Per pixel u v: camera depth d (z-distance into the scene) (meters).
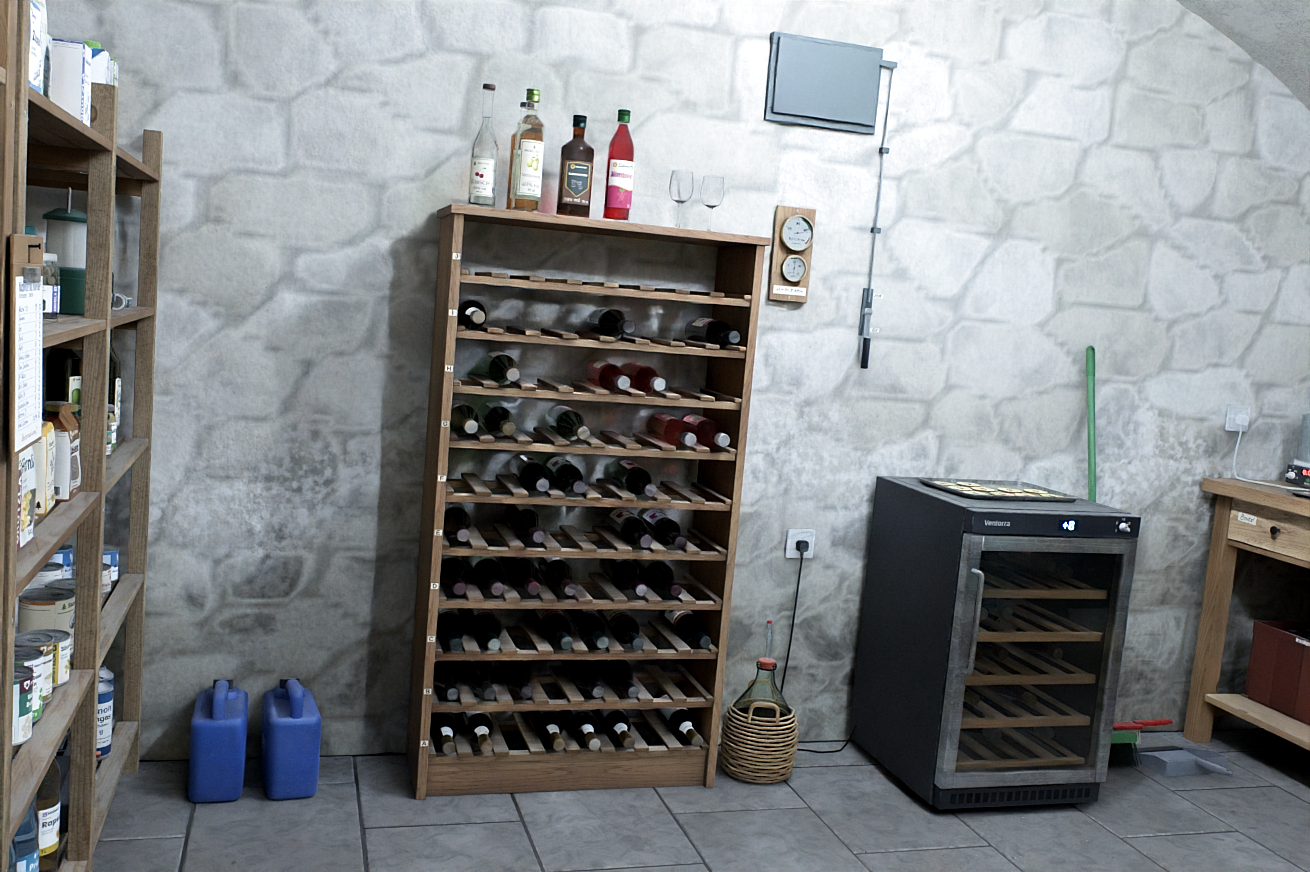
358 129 3.029
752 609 3.525
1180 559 3.957
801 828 3.018
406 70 3.041
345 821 2.840
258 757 3.214
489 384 2.903
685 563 3.453
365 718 3.243
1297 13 3.436
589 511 3.338
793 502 3.521
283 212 3.001
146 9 2.851
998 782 3.162
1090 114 3.625
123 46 2.851
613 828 2.928
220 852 2.638
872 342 3.527
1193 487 3.921
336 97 3.004
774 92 3.299
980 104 3.515
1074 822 3.203
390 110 3.045
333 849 2.697
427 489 3.078
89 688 2.241
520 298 3.212
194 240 2.949
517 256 3.188
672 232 2.967
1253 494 3.687
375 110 3.035
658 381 2.999
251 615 3.112
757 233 3.369
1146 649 3.958
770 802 3.163
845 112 3.365
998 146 3.552
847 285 3.471
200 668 3.091
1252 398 3.954
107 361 2.188
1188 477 3.914
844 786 3.316
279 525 3.098
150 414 2.897
